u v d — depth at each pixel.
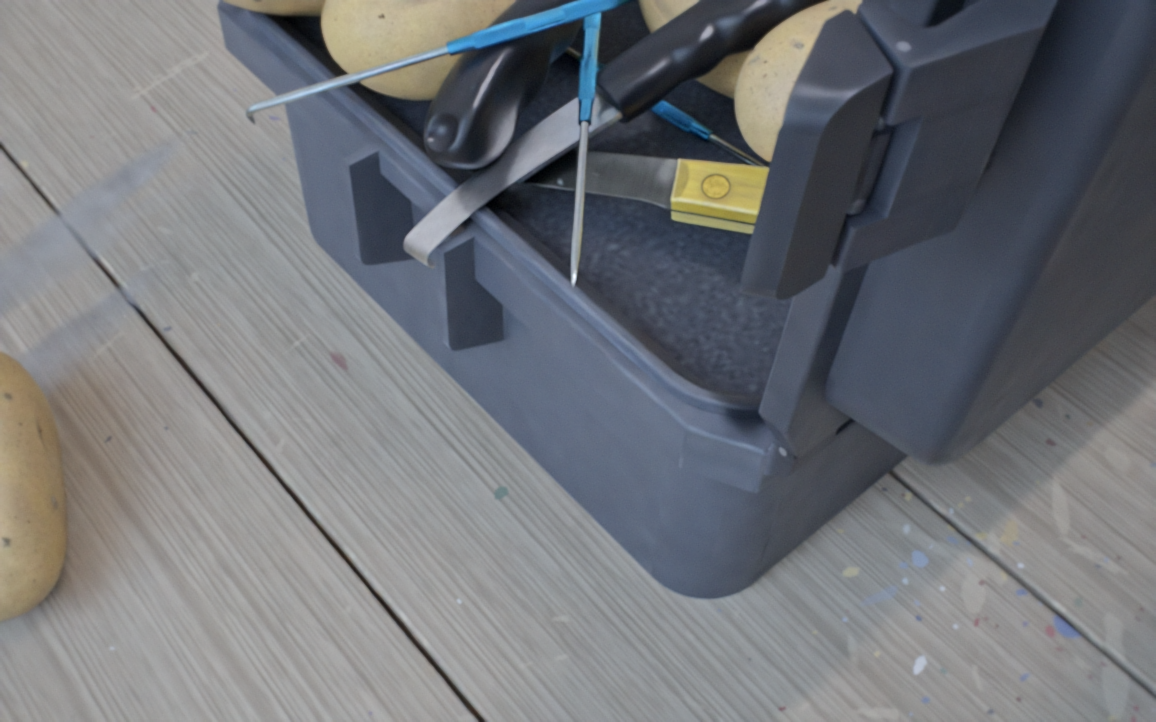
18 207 0.620
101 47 0.702
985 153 0.224
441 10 0.440
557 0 0.447
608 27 0.530
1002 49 0.203
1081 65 0.232
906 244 0.236
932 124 0.209
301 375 0.560
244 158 0.649
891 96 0.200
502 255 0.429
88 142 0.652
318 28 0.522
